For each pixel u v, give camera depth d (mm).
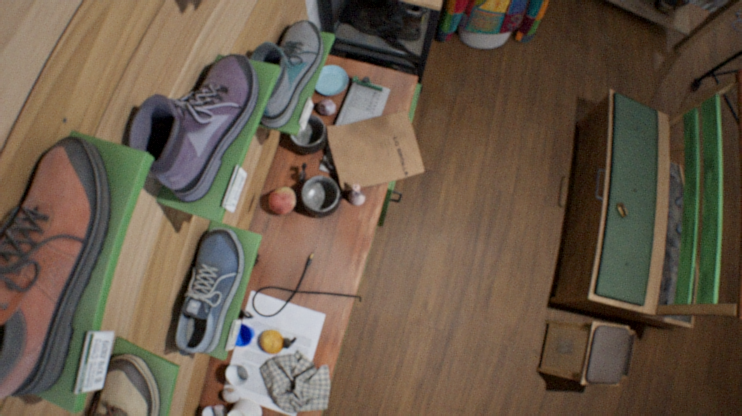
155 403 586
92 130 471
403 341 1971
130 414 541
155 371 622
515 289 2029
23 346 295
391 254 2072
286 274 1257
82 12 377
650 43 2423
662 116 1794
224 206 687
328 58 1433
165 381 619
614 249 1598
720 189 1329
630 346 1851
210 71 689
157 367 624
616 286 1559
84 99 435
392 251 2075
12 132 336
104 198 384
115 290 615
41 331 319
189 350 793
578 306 1901
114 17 436
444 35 2232
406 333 1981
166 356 869
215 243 890
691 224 1466
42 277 315
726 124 2281
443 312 2005
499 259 2066
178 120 524
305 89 1051
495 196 2143
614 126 1742
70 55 384
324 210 1216
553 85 2307
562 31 2410
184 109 551
